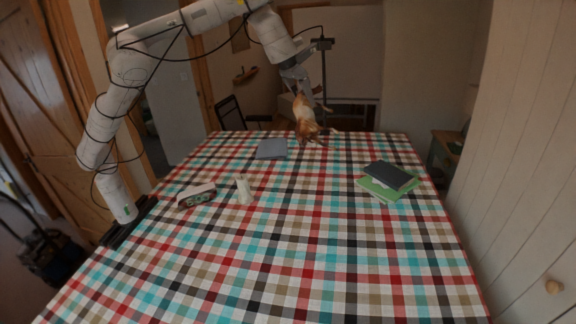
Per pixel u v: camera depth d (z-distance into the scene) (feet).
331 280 1.875
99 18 3.136
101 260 2.169
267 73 13.344
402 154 3.536
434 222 2.252
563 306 0.975
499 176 1.890
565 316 0.941
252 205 2.852
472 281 1.591
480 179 2.237
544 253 1.226
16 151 5.818
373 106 13.222
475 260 2.156
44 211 6.949
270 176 3.367
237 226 2.560
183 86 7.545
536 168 1.395
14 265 5.229
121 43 1.279
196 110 7.950
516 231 1.573
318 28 6.758
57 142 3.770
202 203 2.946
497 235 1.839
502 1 1.597
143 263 2.147
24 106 3.530
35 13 2.377
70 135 3.651
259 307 1.720
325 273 1.944
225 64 8.178
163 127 8.686
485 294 1.854
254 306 1.730
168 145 9.122
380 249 2.082
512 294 1.478
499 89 1.854
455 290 1.566
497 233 1.841
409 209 2.483
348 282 1.835
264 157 3.773
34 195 6.492
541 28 1.218
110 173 2.113
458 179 2.768
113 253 2.262
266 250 2.238
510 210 1.686
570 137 1.071
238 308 1.721
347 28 6.557
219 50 7.640
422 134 6.281
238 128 7.456
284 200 2.880
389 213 2.478
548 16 1.130
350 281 1.840
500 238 1.783
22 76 3.121
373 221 2.410
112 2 7.703
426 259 1.888
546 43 1.197
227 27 8.032
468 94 4.163
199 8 1.356
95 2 2.986
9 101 3.559
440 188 6.888
